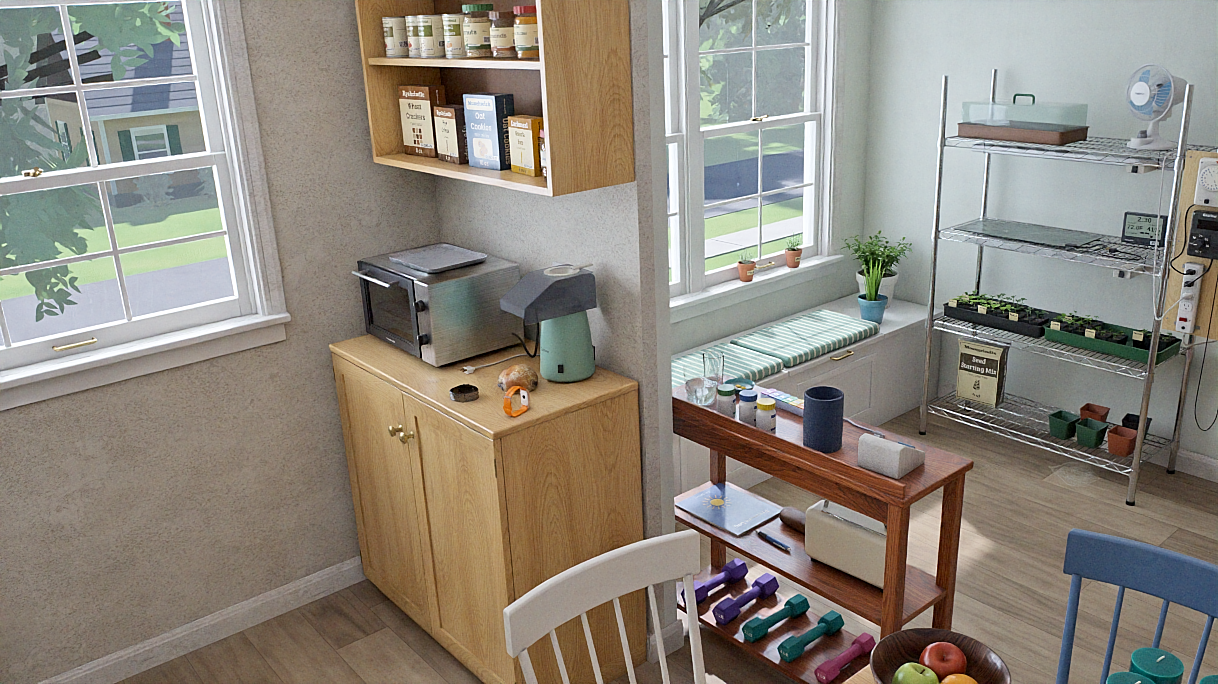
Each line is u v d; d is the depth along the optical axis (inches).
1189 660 107.04
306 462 121.47
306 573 125.00
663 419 103.77
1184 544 129.42
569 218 103.66
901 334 168.00
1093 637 111.82
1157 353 135.17
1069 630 68.29
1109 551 66.49
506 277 107.96
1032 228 152.29
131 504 108.67
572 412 95.52
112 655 110.84
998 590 121.63
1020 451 158.04
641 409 101.98
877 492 85.78
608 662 107.30
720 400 100.98
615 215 97.55
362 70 114.56
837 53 167.98
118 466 106.82
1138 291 147.93
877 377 166.22
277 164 110.64
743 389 106.97
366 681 110.22
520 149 95.70
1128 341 145.48
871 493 86.34
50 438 101.65
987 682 59.83
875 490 85.94
